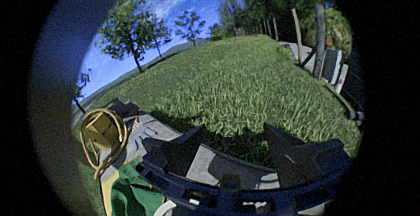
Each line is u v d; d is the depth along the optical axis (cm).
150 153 6.8
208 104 99.2
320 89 54.6
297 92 69.7
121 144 29.5
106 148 27.1
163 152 5.8
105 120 29.9
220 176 14.8
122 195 9.6
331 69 45.5
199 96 120.5
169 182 5.0
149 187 13.9
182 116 92.6
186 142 8.3
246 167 15.4
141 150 25.6
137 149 26.2
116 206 7.0
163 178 5.3
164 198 11.8
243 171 14.6
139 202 10.2
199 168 17.6
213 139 60.4
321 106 40.0
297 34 97.5
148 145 6.3
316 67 64.2
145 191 12.2
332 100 33.3
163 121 91.9
